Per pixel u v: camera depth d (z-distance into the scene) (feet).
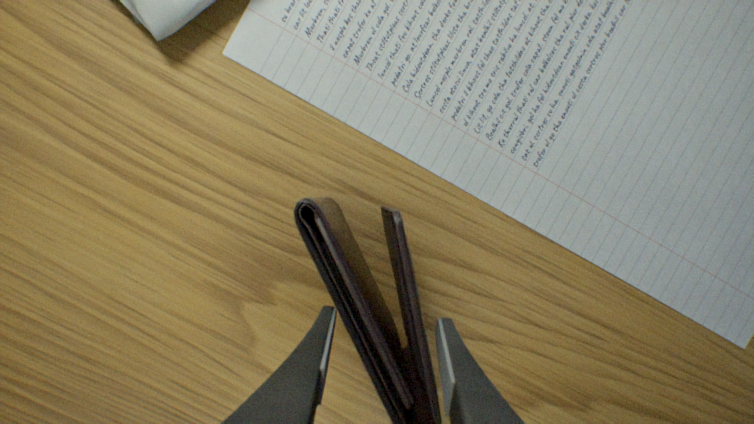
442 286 0.895
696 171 0.901
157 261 0.873
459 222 0.890
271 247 0.879
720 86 0.895
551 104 0.884
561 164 0.891
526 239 0.897
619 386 0.917
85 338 0.874
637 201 0.899
